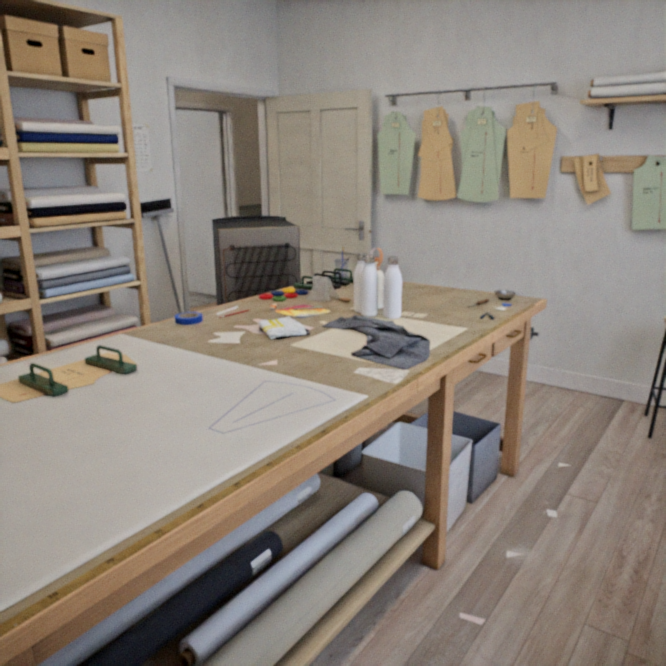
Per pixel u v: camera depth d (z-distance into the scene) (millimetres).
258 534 2238
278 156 4985
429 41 4190
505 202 4139
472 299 2835
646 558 2401
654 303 3745
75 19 3274
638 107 3557
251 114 6633
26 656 933
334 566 1874
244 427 1494
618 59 3560
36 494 1200
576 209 3884
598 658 1924
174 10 4074
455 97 4174
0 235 2923
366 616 2107
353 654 1946
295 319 2503
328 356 2031
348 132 4554
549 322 4151
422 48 4231
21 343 3415
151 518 1117
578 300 4006
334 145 4652
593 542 2503
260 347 2133
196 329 2365
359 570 1924
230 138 6439
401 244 4681
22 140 2963
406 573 2324
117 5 3731
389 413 1858
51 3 2957
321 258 4955
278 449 1382
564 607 2142
